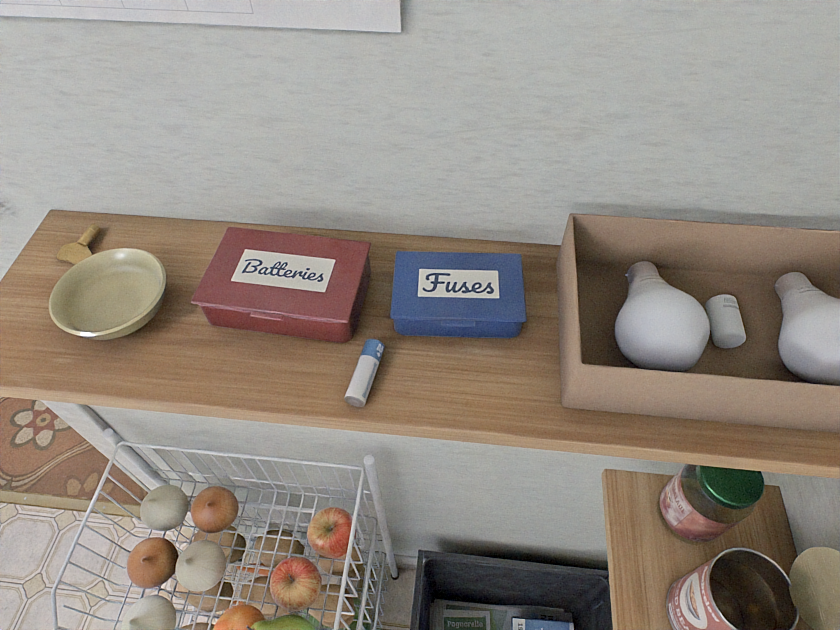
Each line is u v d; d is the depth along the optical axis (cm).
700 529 58.6
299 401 40.1
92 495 158.6
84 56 39.2
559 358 41.8
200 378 41.3
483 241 48.8
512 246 48.4
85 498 158.1
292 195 47.5
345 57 37.1
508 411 39.4
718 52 34.2
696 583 52.9
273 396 40.4
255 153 44.4
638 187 42.9
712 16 32.6
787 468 37.5
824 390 34.1
